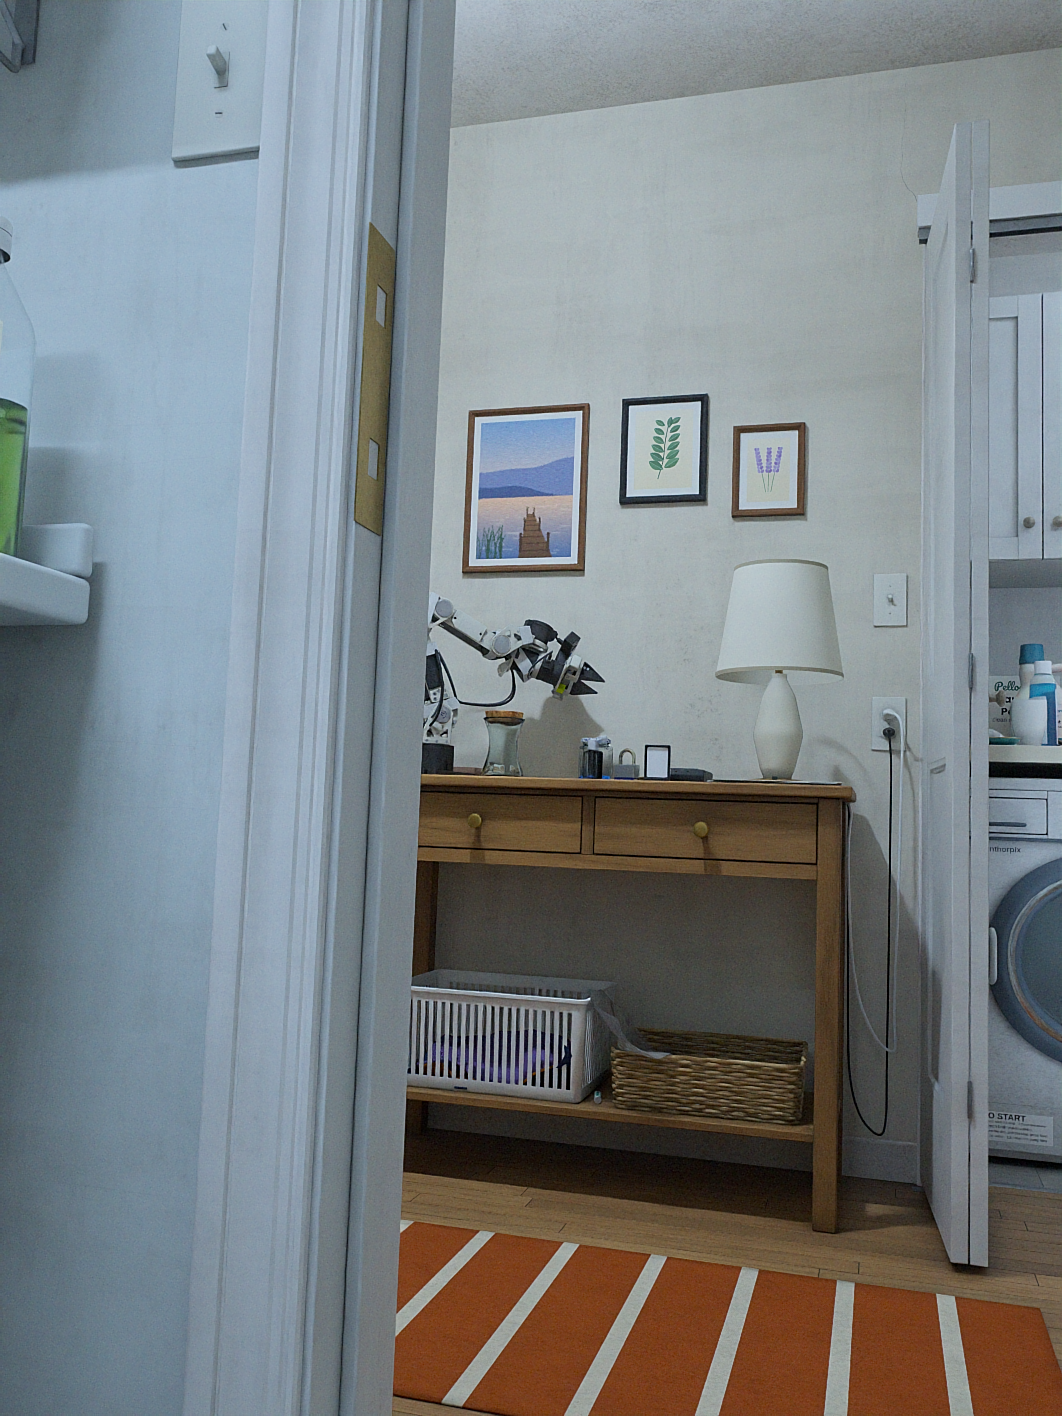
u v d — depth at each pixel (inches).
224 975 28.02
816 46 104.94
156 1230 28.57
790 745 96.16
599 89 112.27
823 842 87.70
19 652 31.32
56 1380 28.90
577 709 109.87
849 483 105.11
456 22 103.54
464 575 114.27
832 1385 61.36
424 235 31.99
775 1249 81.31
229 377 30.39
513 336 115.36
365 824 29.73
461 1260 76.70
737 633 96.18
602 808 92.68
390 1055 30.28
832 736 103.34
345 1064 28.75
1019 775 129.45
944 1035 83.16
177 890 29.33
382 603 30.31
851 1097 99.97
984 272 84.03
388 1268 31.40
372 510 29.85
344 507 28.96
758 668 93.94
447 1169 96.87
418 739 33.09
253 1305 27.30
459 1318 67.84
